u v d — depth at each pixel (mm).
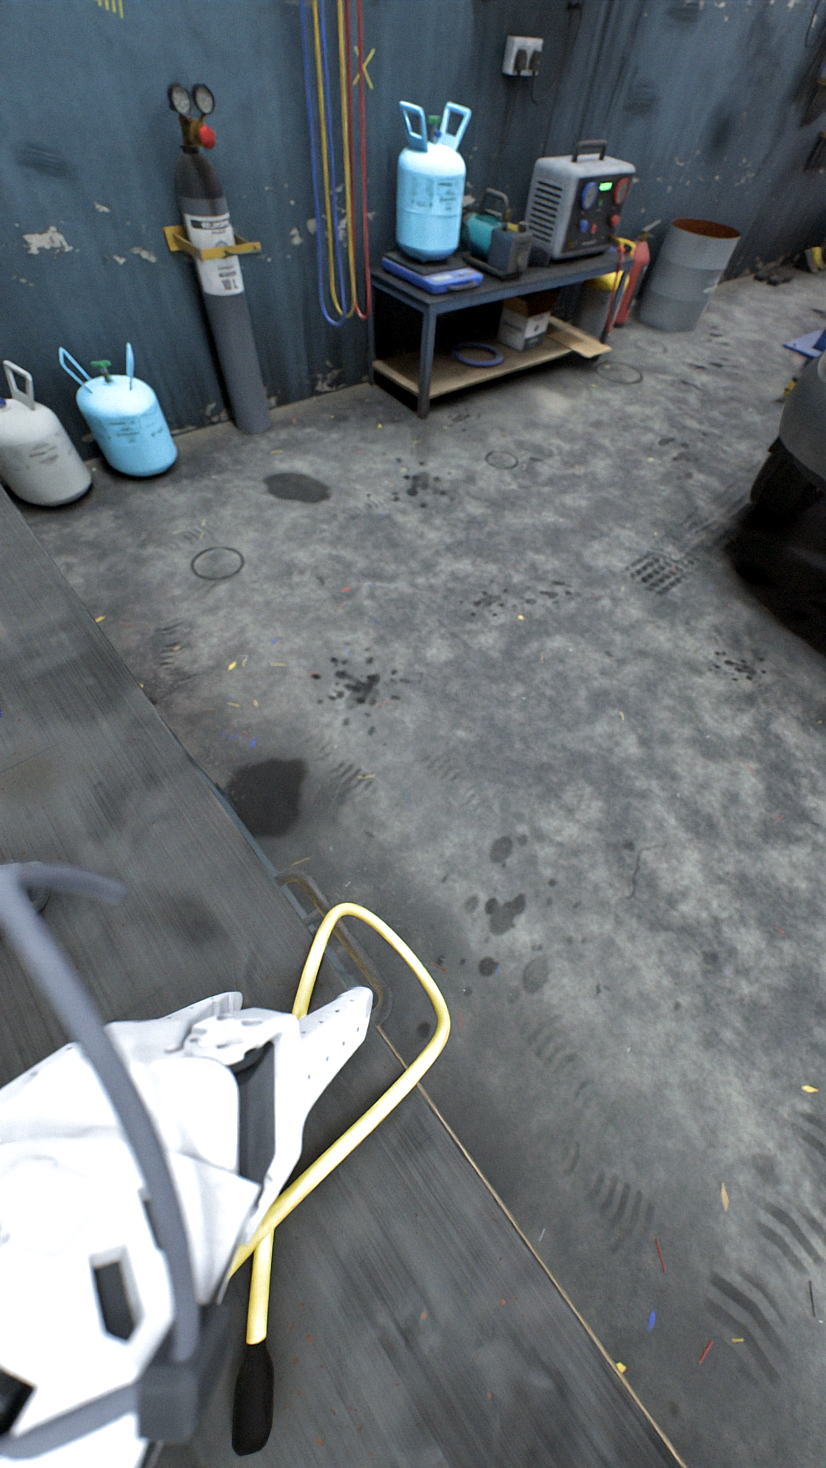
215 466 1928
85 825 275
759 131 2845
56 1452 65
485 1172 856
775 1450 715
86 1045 60
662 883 1160
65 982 60
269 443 2046
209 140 1324
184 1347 70
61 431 1579
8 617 351
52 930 246
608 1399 178
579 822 1228
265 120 1524
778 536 1964
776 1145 908
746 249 3588
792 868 1205
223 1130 112
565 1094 925
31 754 296
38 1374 70
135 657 1398
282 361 2077
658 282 2954
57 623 352
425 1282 190
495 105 1894
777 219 3565
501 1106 908
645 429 2362
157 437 1734
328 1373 176
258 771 1235
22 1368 70
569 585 1708
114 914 252
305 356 2123
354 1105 218
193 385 1928
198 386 1942
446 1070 931
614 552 1827
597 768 1317
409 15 1559
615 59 2052
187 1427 67
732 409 2551
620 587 1723
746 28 2328
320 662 1440
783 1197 869
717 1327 777
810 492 1752
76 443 1820
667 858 1194
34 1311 74
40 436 1510
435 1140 213
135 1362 72
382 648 1487
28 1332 72
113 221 1473
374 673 1433
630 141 2368
